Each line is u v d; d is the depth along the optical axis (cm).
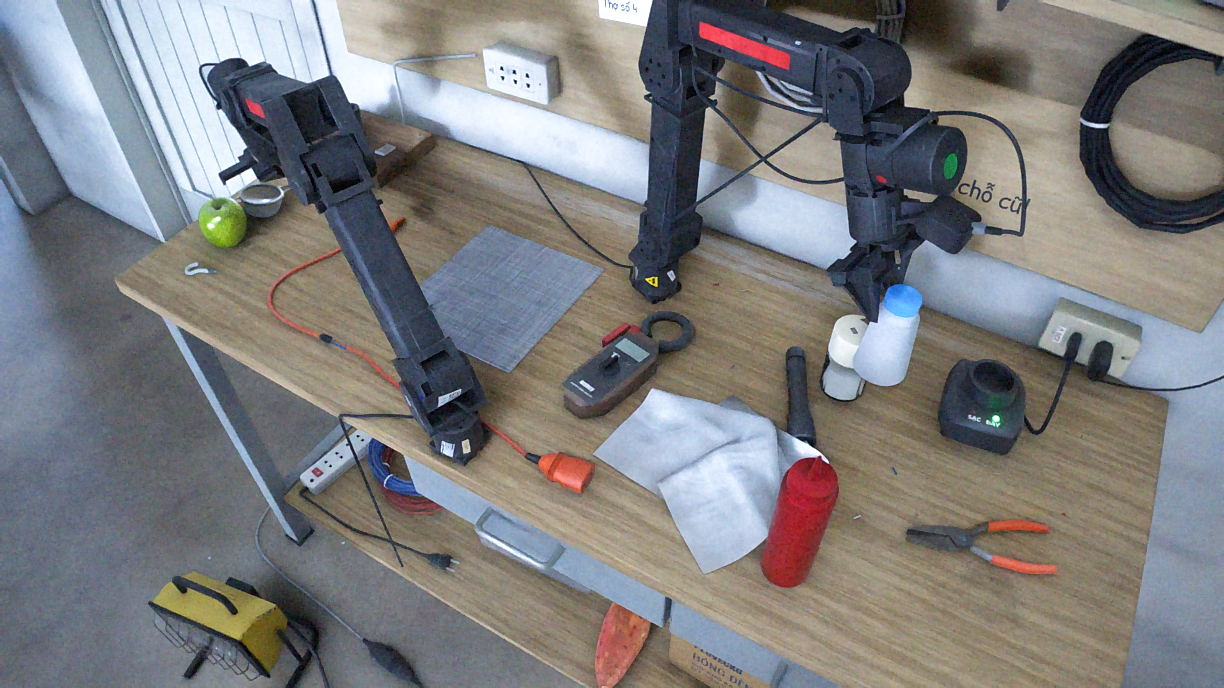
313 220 131.4
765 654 90.9
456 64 132.7
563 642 147.4
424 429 93.1
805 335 112.9
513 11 119.4
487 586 155.1
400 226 130.0
